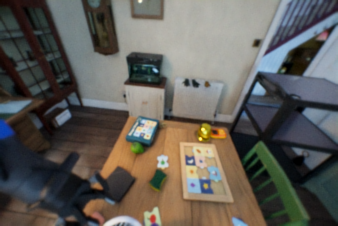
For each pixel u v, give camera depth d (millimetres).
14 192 222
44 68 1600
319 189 1258
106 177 684
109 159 769
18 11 1294
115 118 2190
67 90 1975
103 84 2139
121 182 651
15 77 1318
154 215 561
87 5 1412
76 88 2185
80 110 2312
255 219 574
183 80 1804
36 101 1184
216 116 2217
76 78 2134
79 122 2065
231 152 857
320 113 1544
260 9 1378
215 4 1397
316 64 1652
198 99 1950
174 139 920
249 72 1759
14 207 1153
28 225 1063
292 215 532
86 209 570
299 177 1320
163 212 576
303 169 1611
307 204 1299
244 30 1498
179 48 1690
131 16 1550
